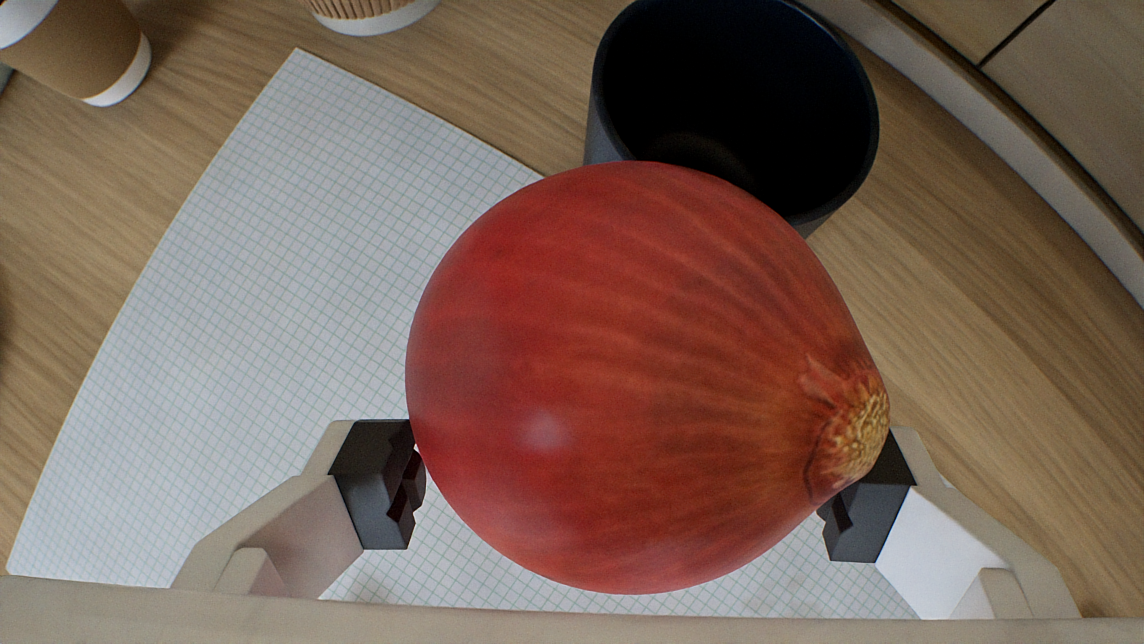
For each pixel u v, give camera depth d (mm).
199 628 63
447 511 246
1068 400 227
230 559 82
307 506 92
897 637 55
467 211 231
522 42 221
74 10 164
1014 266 221
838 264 227
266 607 65
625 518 74
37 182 236
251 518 87
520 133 226
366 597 252
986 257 222
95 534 255
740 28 154
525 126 226
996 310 225
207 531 252
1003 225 219
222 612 65
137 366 244
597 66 142
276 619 64
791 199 202
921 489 80
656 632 59
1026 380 228
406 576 250
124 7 192
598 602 247
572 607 248
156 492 251
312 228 234
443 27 221
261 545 87
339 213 233
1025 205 217
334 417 243
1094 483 231
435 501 246
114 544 255
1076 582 237
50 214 238
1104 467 230
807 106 168
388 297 236
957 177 218
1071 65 153
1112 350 222
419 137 227
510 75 223
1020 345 226
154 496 251
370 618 63
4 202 237
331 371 241
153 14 223
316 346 240
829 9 205
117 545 255
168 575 255
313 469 95
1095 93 155
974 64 187
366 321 238
